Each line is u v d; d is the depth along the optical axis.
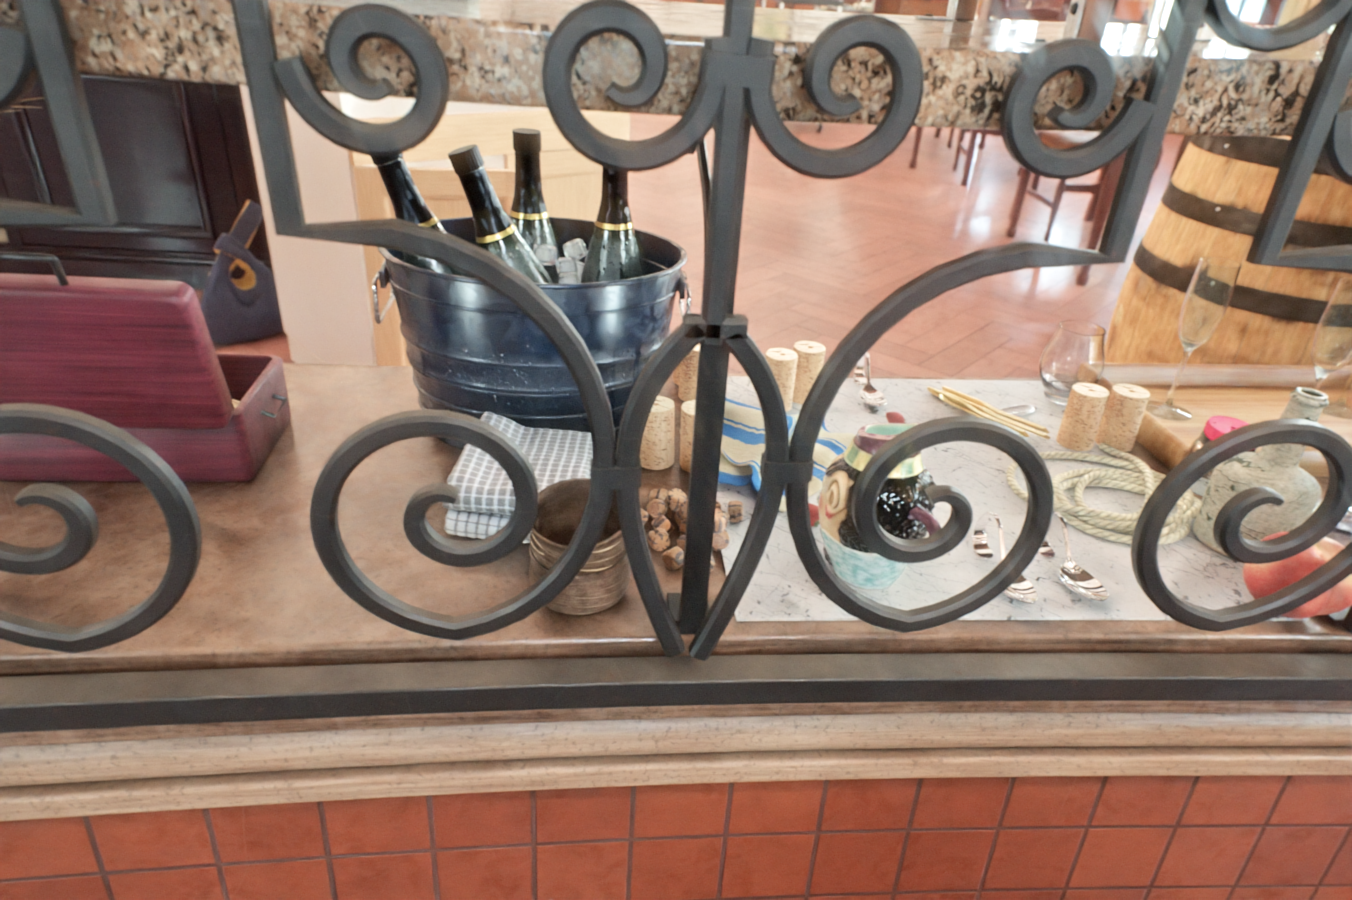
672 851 1.031
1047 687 0.870
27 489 0.688
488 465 0.982
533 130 1.115
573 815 0.988
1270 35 0.615
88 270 3.189
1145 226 4.970
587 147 0.603
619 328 1.067
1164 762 1.006
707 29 0.655
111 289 0.866
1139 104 0.628
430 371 1.098
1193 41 0.613
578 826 0.997
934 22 0.866
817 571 0.791
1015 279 4.020
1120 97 0.656
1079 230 4.829
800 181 5.502
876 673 0.851
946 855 1.080
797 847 1.049
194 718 0.785
